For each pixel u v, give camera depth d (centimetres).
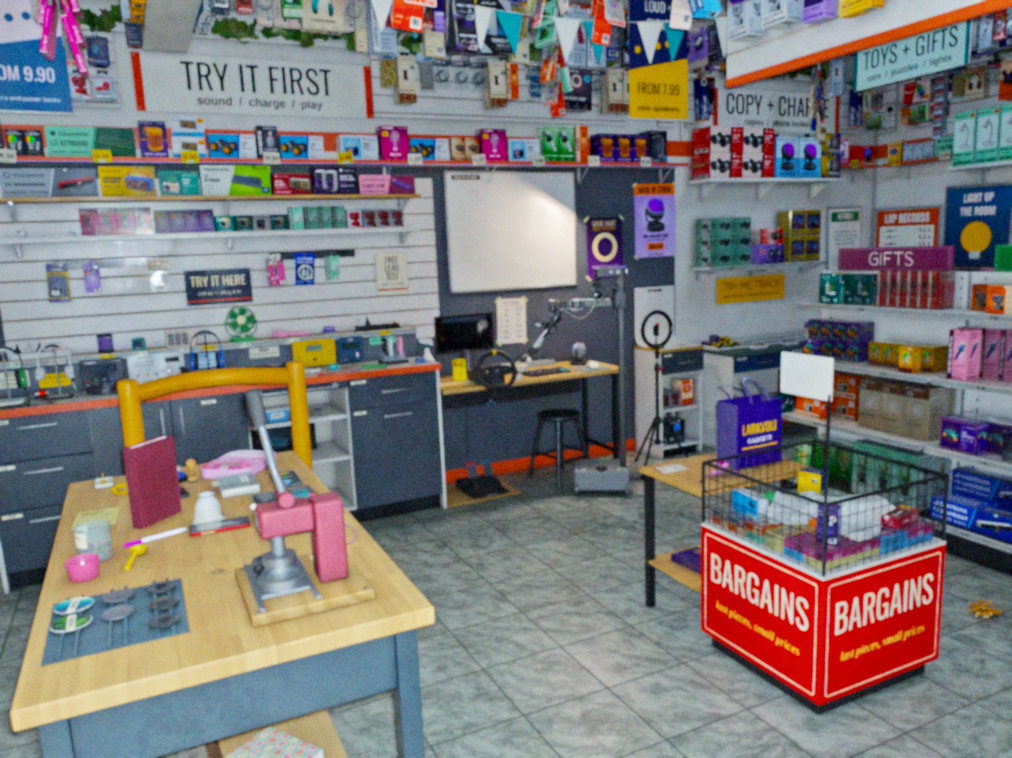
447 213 494.8
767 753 237.0
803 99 610.7
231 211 440.6
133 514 199.5
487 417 529.2
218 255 440.8
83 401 377.6
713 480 304.7
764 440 320.8
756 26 267.0
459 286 505.7
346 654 147.2
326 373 434.2
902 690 266.6
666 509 455.4
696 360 557.9
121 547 187.4
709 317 600.8
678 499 472.0
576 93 507.3
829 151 602.2
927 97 594.0
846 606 248.7
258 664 136.0
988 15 472.5
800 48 258.0
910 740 240.3
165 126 407.7
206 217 422.8
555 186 526.0
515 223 516.9
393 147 460.8
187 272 434.5
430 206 491.1
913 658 267.7
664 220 569.5
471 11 239.1
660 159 544.2
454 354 512.2
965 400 392.8
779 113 602.2
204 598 157.3
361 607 150.4
